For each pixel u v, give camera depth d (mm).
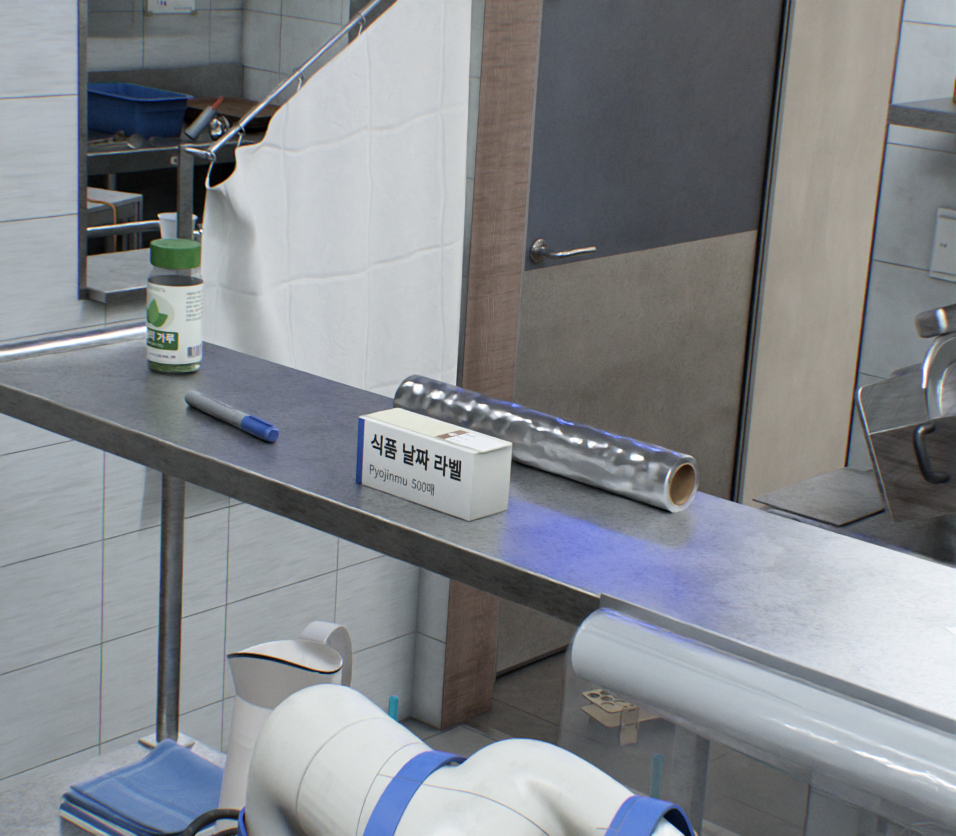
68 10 3372
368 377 3994
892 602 1471
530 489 1673
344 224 3817
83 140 3449
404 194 3932
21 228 3400
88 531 3660
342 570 4197
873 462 2840
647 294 4794
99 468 3645
